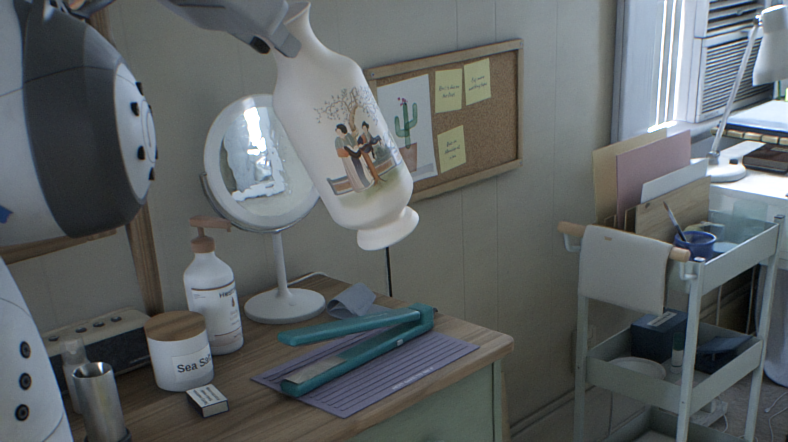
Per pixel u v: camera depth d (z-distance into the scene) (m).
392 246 1.940
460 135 1.972
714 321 3.153
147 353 1.414
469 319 2.202
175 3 0.918
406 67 1.798
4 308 0.458
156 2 1.413
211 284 1.403
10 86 0.460
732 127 2.437
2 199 0.475
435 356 1.439
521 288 2.316
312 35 0.988
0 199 0.475
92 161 0.474
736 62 2.739
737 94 2.769
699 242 2.064
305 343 1.309
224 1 0.862
